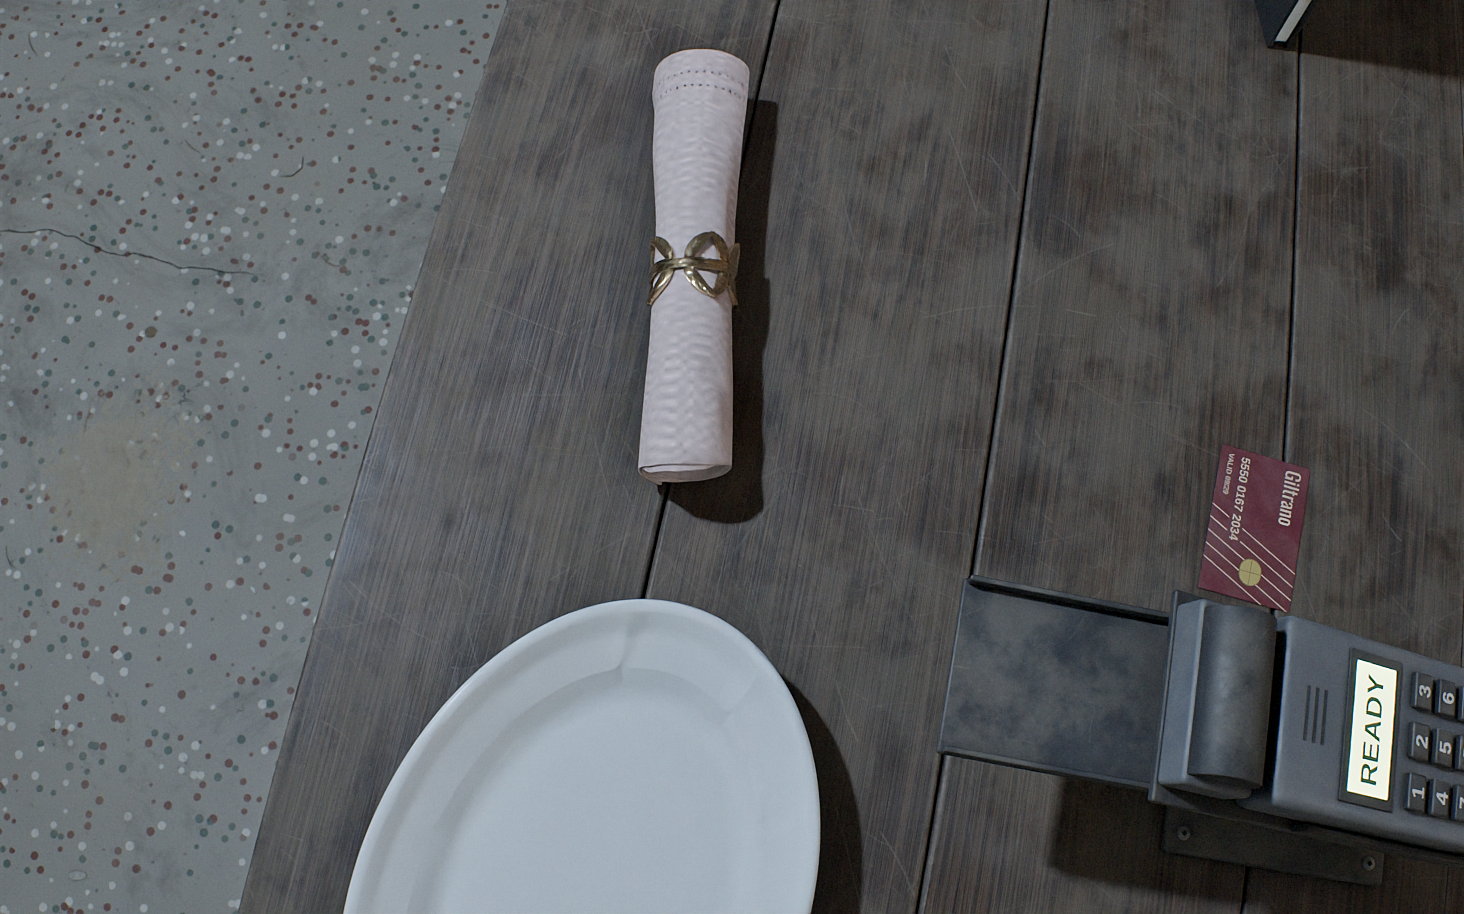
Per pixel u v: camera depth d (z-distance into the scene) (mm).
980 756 578
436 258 775
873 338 765
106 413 1648
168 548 1596
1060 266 782
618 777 676
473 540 723
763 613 714
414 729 690
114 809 1495
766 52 828
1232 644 550
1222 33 839
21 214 1737
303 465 1633
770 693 663
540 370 754
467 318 764
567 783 675
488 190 790
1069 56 830
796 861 640
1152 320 772
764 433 745
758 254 780
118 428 1642
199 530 1604
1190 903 669
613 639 678
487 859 662
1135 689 596
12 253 1719
